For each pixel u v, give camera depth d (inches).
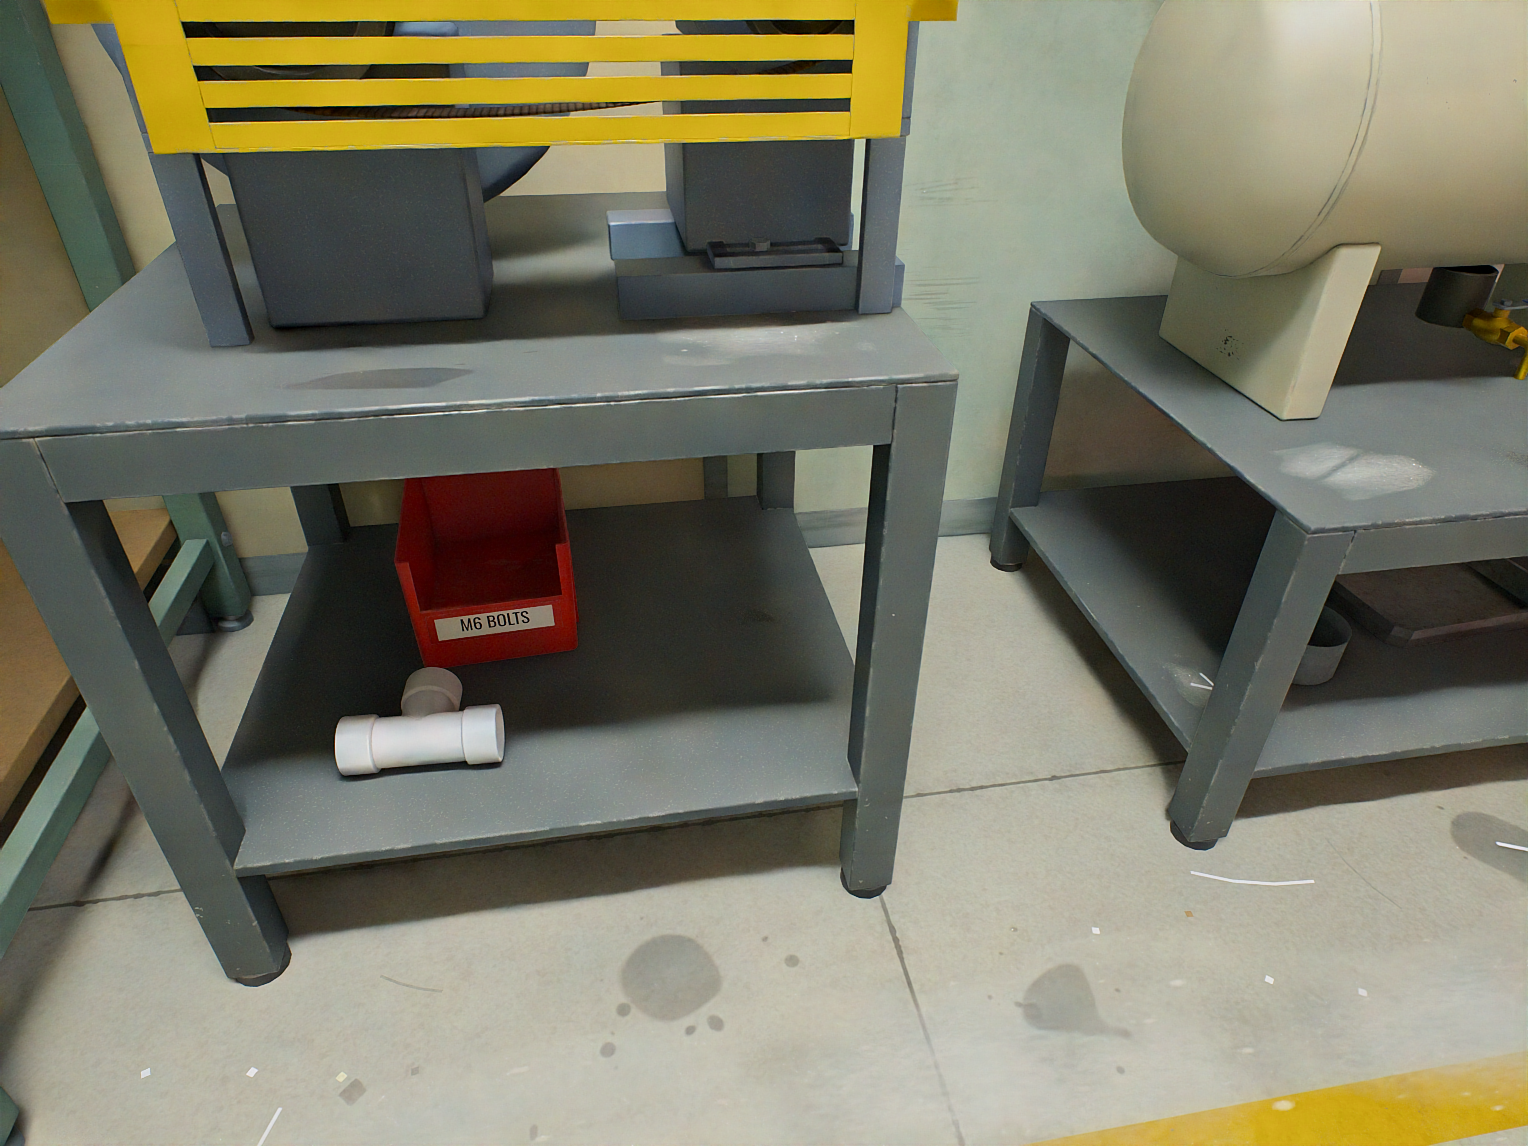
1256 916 33.64
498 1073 28.79
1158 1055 29.46
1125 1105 28.20
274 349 23.90
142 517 42.94
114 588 22.96
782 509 45.68
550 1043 29.57
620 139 20.62
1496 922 33.54
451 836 29.22
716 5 19.62
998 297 46.77
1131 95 33.91
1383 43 26.75
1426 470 31.05
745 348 24.29
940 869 35.17
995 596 49.48
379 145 19.91
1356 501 29.32
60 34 34.76
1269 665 30.98
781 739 32.84
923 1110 28.02
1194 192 30.91
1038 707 42.50
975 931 33.02
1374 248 30.76
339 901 33.75
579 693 34.68
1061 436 51.89
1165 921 33.43
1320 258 31.40
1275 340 33.82
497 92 19.76
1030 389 45.46
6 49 32.38
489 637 35.35
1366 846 36.26
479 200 26.42
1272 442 32.62
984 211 44.28
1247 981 31.56
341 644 36.86
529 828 29.51
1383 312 43.80
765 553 42.48
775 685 35.15
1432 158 28.37
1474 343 40.64
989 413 50.31
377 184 23.48
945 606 48.71
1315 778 39.13
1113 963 32.06
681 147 25.55
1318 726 35.95
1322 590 29.48
